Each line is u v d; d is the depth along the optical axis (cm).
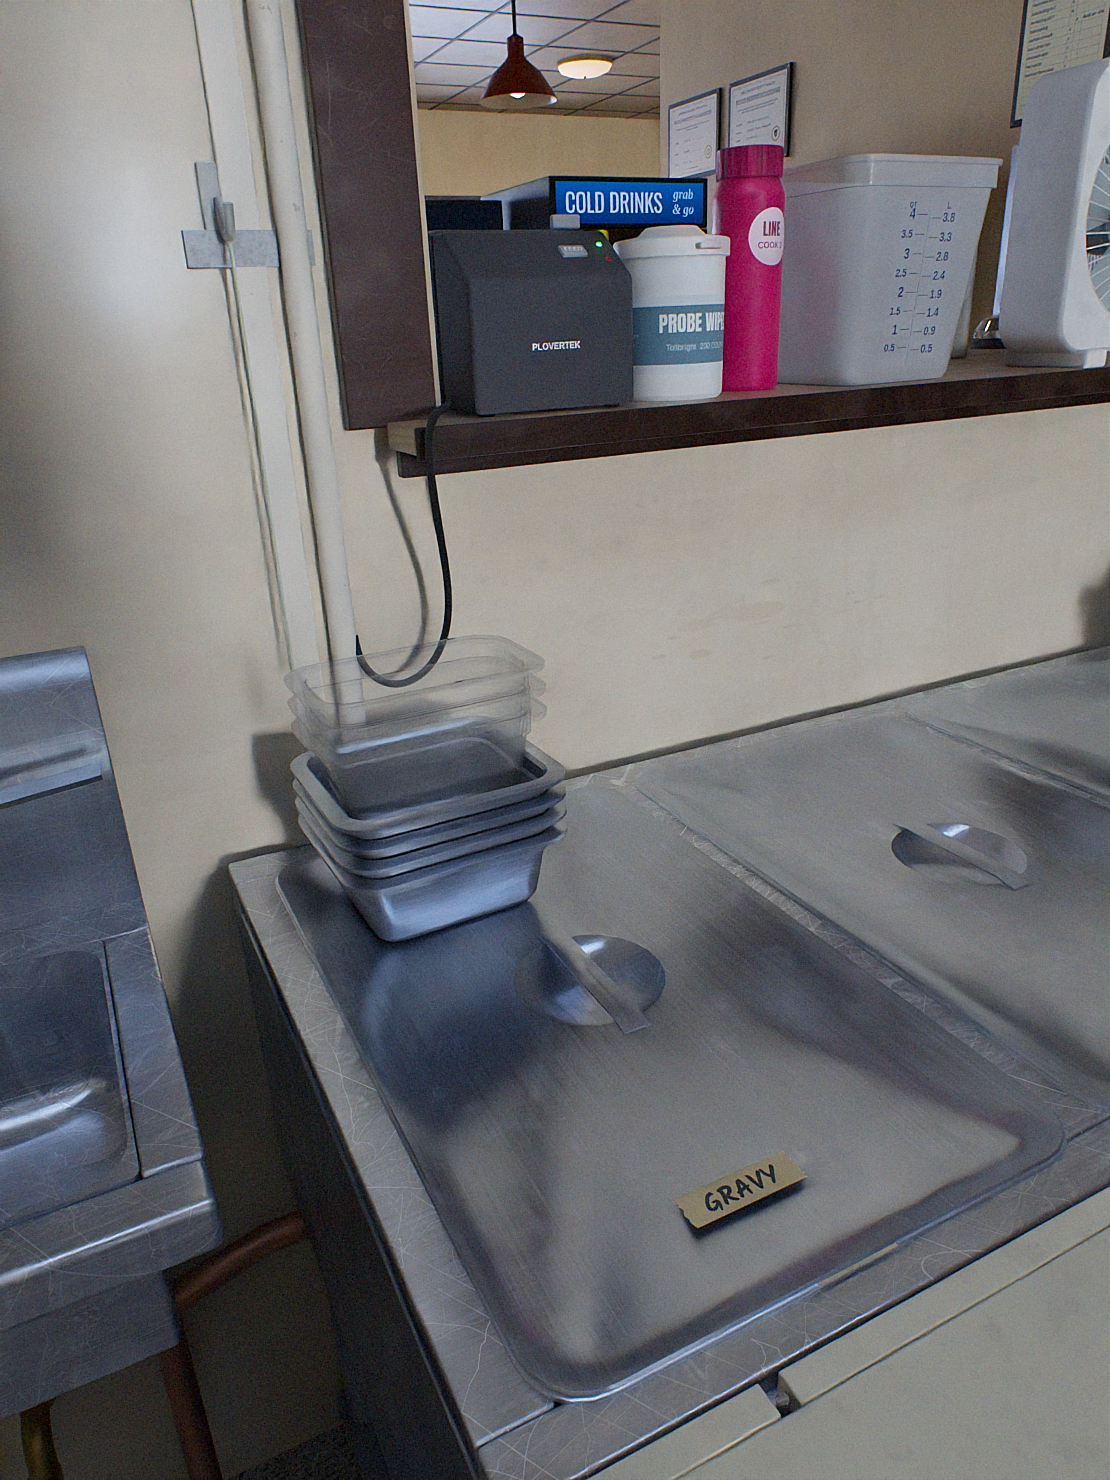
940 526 113.5
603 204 291.3
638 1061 61.5
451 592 83.8
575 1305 46.5
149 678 80.7
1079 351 105.8
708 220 350.8
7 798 68.5
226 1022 93.8
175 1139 57.0
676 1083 59.6
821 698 113.9
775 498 102.1
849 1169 53.1
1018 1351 43.4
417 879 69.6
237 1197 100.7
